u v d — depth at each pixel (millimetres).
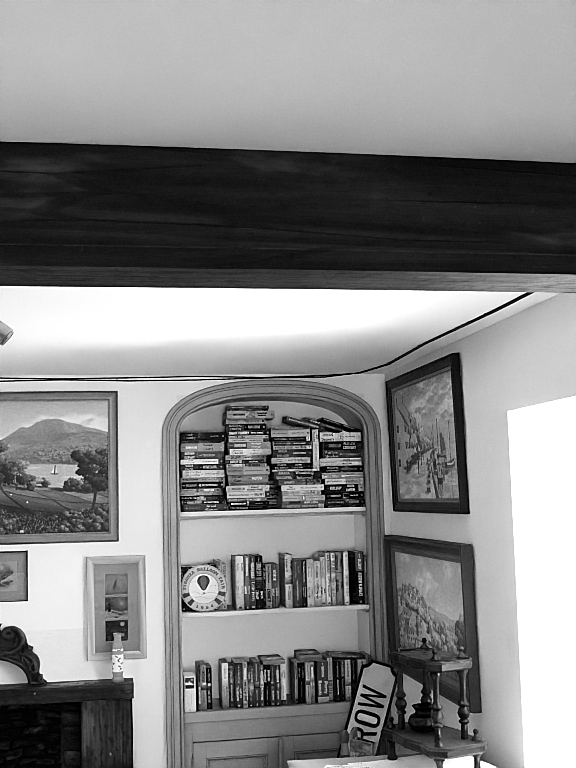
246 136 1620
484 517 3624
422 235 1711
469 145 1689
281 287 1841
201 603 4681
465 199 1736
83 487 4576
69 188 1609
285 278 1759
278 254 1665
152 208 1630
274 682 4676
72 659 4485
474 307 3201
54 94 1426
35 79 1372
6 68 1333
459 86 1439
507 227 1743
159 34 1250
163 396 4713
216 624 4918
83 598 4528
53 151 1614
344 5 1188
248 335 3637
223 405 5063
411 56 1335
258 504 4762
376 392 4909
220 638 4912
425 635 4254
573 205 1774
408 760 3427
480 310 3257
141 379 4703
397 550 4614
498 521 3493
